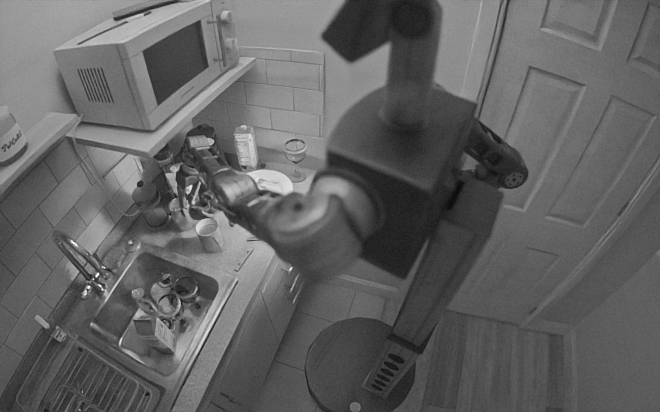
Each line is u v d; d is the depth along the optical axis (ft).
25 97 2.072
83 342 2.787
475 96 3.106
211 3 2.619
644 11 1.772
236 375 3.651
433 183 1.364
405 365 3.239
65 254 2.646
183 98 2.723
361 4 1.123
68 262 2.965
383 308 6.322
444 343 5.781
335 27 1.252
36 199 2.438
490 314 5.935
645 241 3.446
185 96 2.742
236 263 3.556
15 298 2.280
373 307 6.354
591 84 2.530
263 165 4.569
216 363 2.784
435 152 1.507
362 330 5.167
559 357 5.326
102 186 3.093
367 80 3.460
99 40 2.011
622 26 1.987
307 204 1.455
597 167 3.116
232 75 3.226
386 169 1.420
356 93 3.621
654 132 2.482
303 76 3.629
